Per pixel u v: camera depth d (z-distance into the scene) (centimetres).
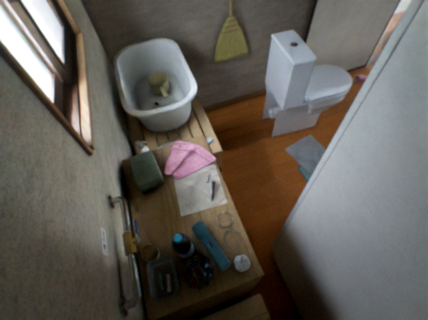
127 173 100.3
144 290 76.1
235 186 195.7
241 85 231.1
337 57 237.8
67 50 92.1
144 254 82.1
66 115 77.0
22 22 67.7
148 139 143.2
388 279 59.9
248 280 75.5
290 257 128.9
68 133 61.7
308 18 197.7
